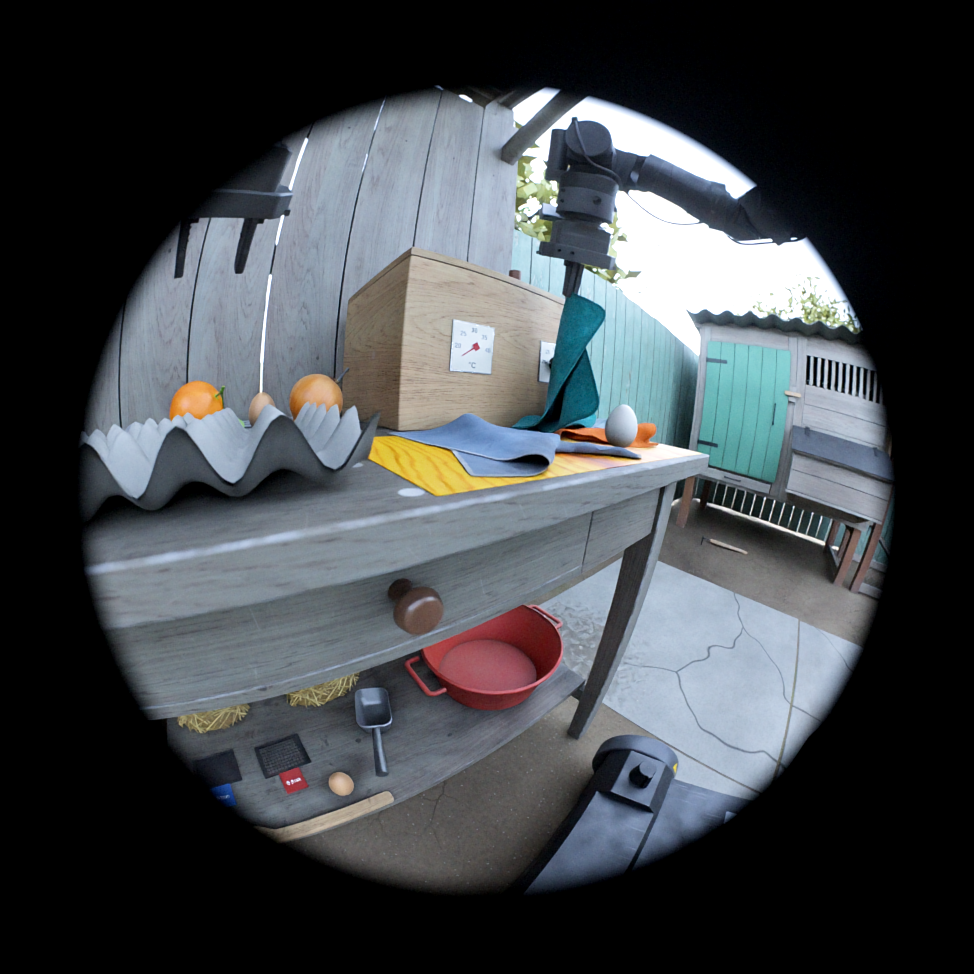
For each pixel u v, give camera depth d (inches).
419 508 5.56
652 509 18.08
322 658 6.92
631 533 16.73
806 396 51.72
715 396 72.30
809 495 47.67
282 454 5.20
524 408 21.02
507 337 18.52
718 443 74.00
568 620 46.74
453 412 17.69
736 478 71.15
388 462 8.76
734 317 60.20
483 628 31.37
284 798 11.77
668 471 12.98
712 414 74.03
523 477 8.07
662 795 13.77
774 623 40.45
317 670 6.90
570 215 13.40
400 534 5.34
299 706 19.96
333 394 15.15
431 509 5.65
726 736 22.58
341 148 16.07
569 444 12.01
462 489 6.72
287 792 12.25
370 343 18.06
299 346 21.97
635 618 21.71
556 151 11.05
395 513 5.26
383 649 8.14
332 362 24.24
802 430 51.64
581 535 13.02
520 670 27.34
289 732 17.23
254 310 18.49
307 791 12.94
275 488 5.98
